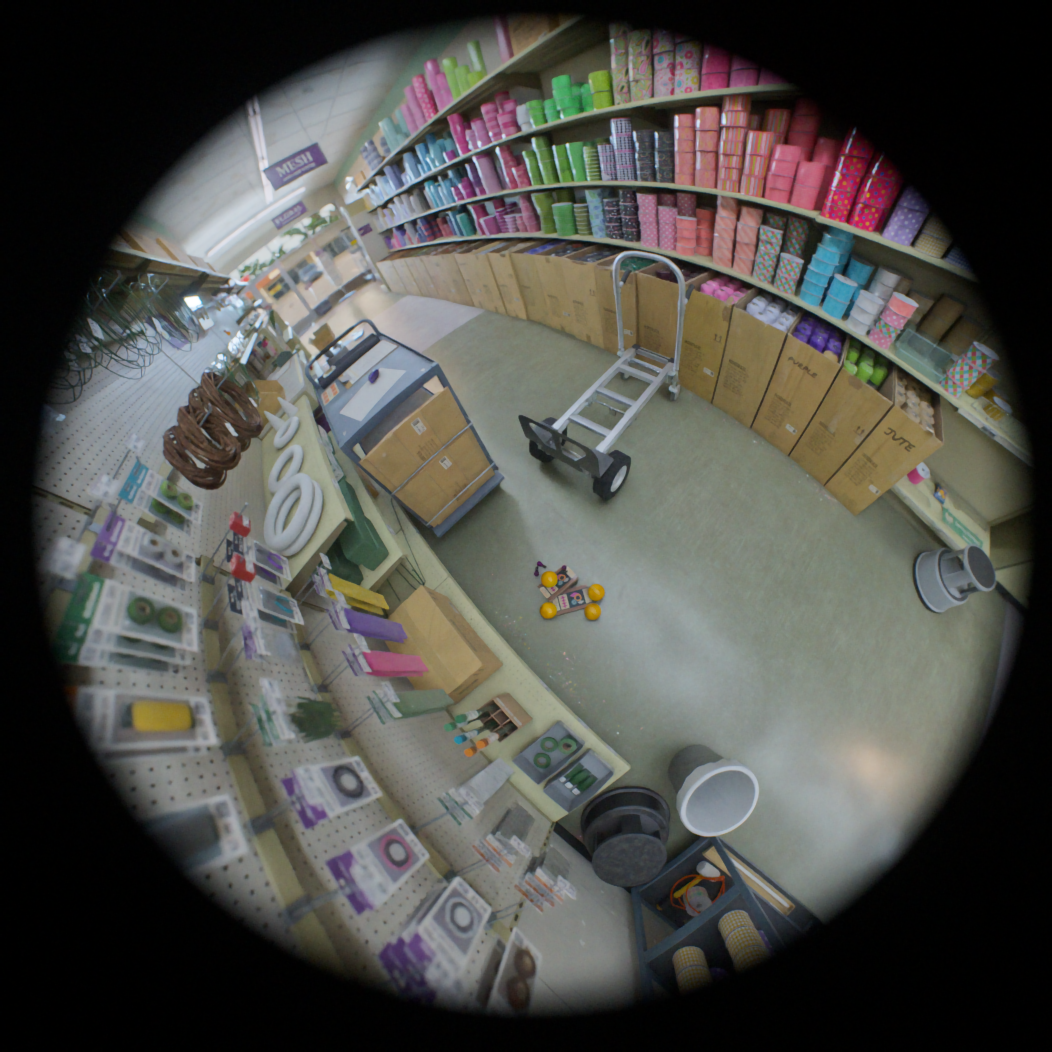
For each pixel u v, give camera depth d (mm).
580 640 1355
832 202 465
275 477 1048
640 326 1732
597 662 1292
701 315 1296
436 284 3211
